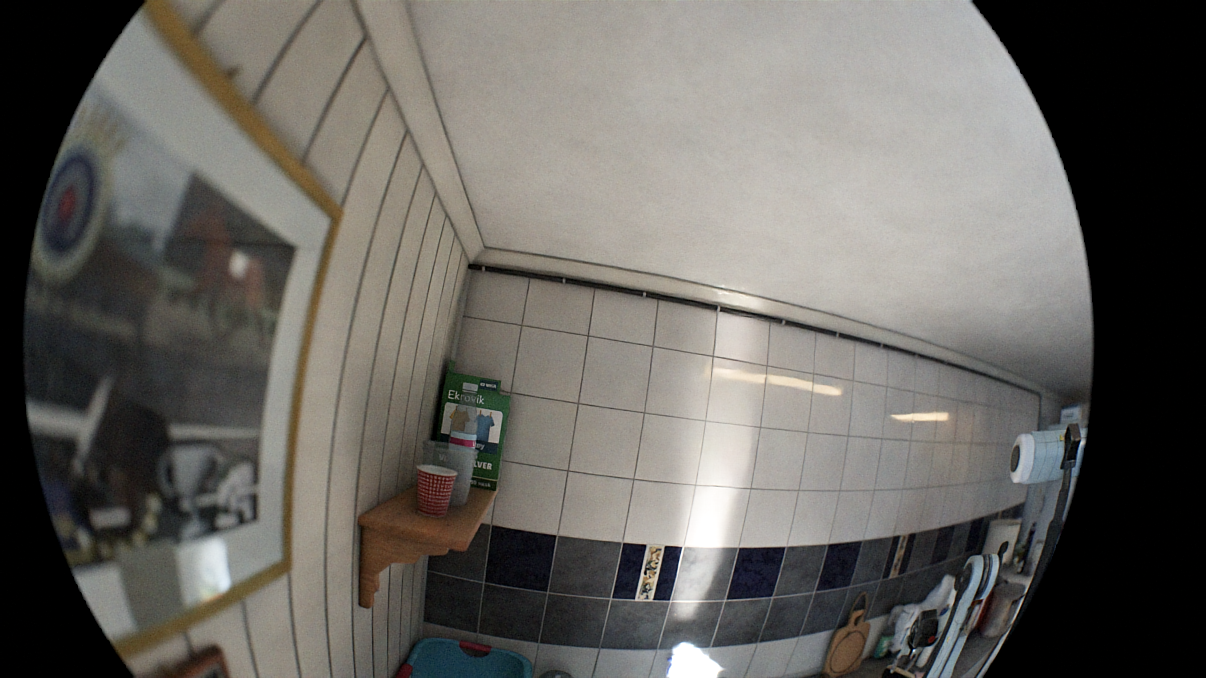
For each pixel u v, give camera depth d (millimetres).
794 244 921
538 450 1295
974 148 357
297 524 465
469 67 540
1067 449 237
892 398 1355
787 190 711
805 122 512
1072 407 1049
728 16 367
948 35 205
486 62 527
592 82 549
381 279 683
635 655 1207
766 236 921
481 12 425
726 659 1206
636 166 761
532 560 1248
